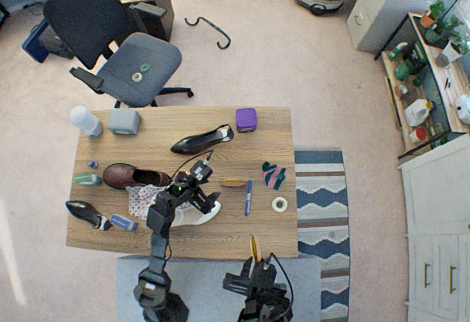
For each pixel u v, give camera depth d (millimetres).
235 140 995
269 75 1938
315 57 1994
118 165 930
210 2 2178
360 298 1490
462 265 980
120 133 994
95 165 949
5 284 1479
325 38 2057
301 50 2012
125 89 1373
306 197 1678
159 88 1437
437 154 1259
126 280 1016
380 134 1808
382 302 1474
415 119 1586
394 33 1638
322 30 2084
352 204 1667
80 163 973
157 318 754
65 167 1744
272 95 1888
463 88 1240
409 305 1375
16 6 2263
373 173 1725
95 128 956
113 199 933
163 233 639
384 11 1525
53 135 1817
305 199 1675
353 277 1532
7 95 1947
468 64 1264
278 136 999
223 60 1978
